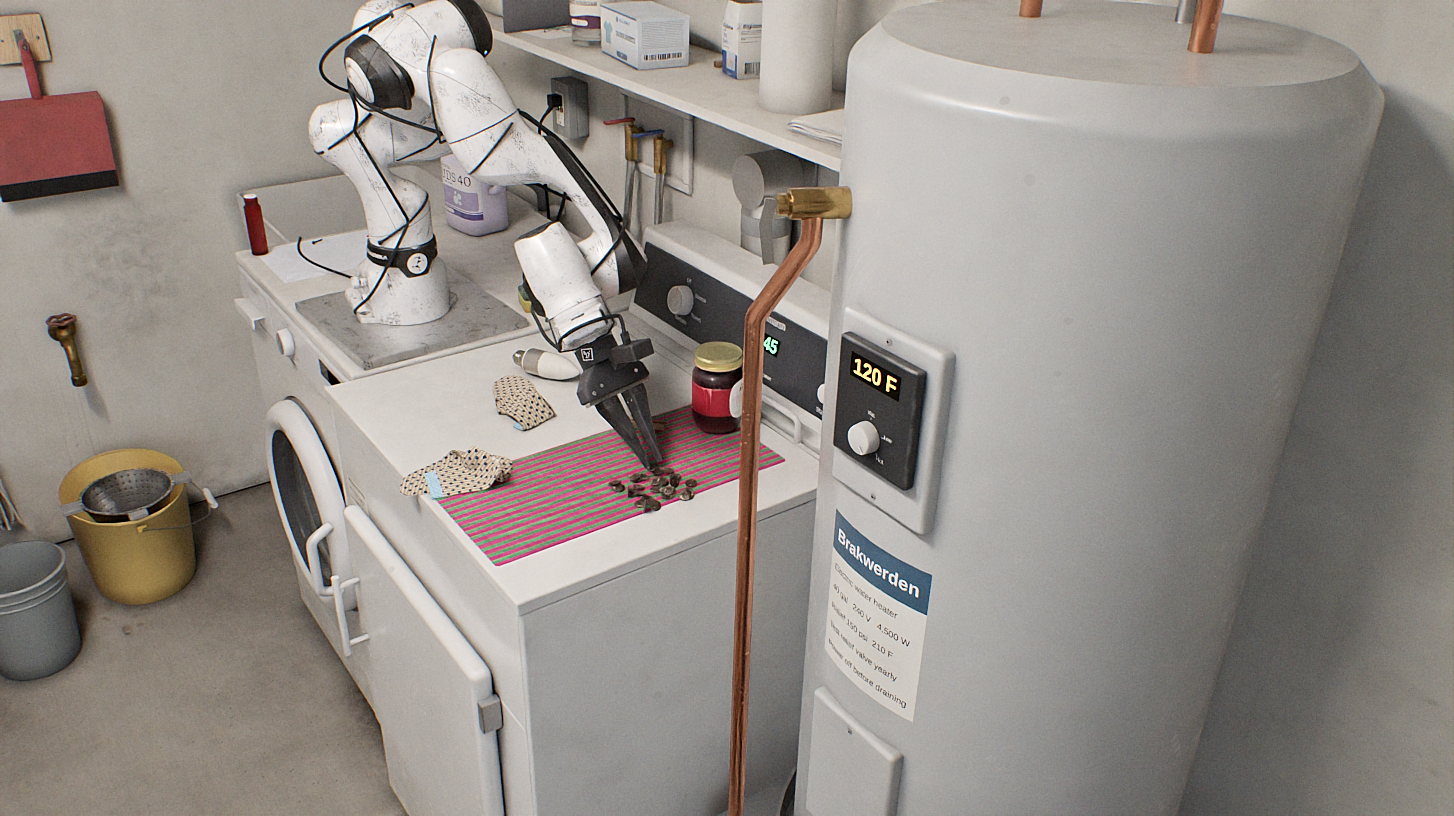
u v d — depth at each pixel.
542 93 2.717
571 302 1.621
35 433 2.895
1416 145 1.192
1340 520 1.369
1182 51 1.040
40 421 2.890
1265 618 1.489
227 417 3.176
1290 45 1.087
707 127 2.209
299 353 2.166
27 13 2.536
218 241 2.973
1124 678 1.185
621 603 1.509
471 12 1.652
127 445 3.043
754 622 1.692
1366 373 1.297
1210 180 0.930
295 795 2.308
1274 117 0.926
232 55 2.817
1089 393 1.025
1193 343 1.002
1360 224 1.259
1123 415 1.032
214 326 3.054
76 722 2.468
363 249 2.432
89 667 2.620
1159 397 1.024
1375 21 1.192
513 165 1.630
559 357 1.908
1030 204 0.967
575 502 1.599
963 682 1.210
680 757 1.715
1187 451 1.058
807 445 1.773
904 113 1.020
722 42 1.943
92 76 2.658
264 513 3.181
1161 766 1.290
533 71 2.724
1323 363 1.335
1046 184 0.953
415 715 1.841
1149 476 1.064
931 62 1.010
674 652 1.612
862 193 1.109
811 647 1.434
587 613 1.479
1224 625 1.244
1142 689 1.201
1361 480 1.335
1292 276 1.007
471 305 2.146
